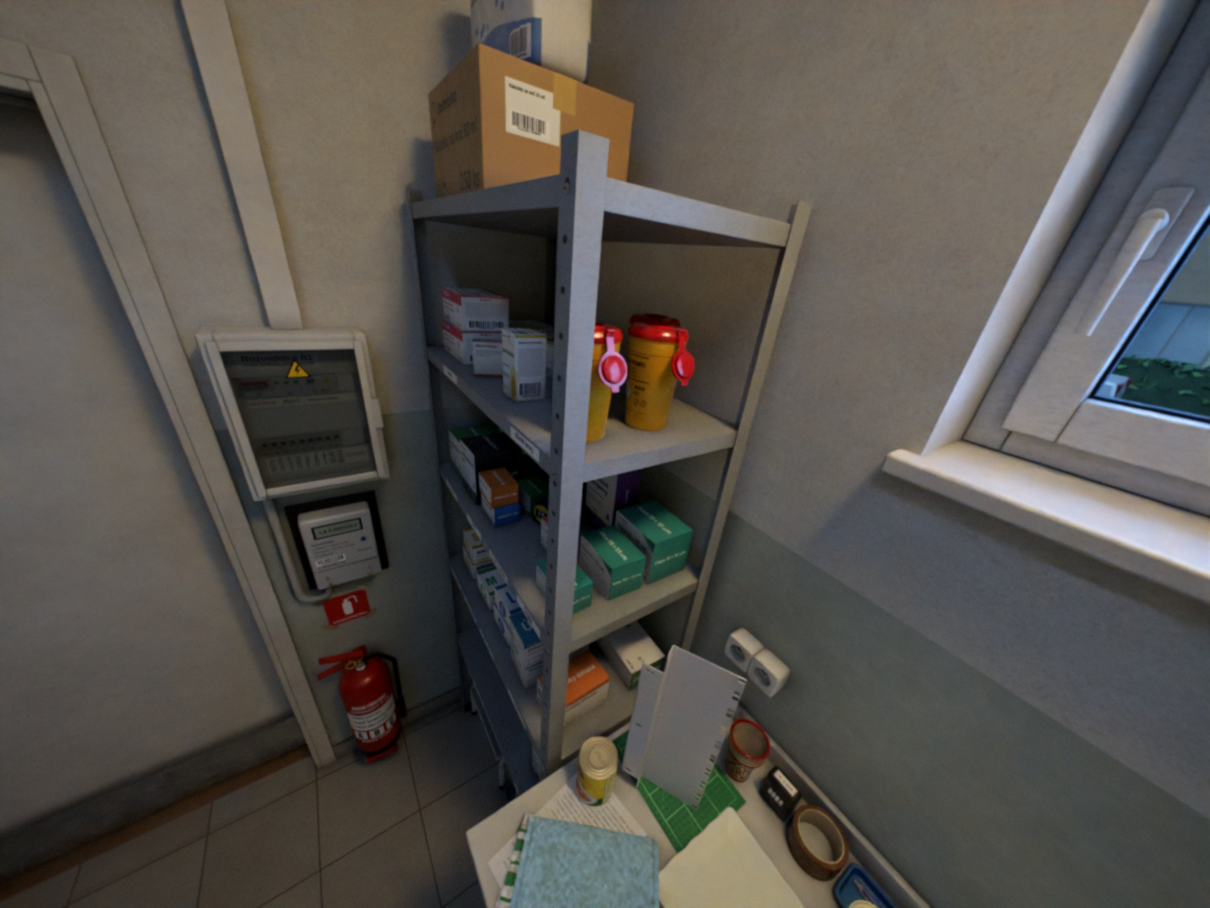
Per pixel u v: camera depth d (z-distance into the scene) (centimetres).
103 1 66.2
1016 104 43.9
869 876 72.8
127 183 74.9
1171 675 42.4
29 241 79.3
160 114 73.7
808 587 75.4
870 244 57.2
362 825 142.3
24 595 99.9
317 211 90.6
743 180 71.1
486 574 128.9
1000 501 47.8
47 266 81.6
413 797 150.8
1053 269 54.3
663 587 87.1
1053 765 51.5
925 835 66.2
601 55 94.3
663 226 50.5
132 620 114.3
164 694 127.1
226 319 89.7
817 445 68.9
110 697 119.3
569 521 58.7
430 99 83.9
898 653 64.4
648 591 85.5
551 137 72.0
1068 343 52.9
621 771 85.0
